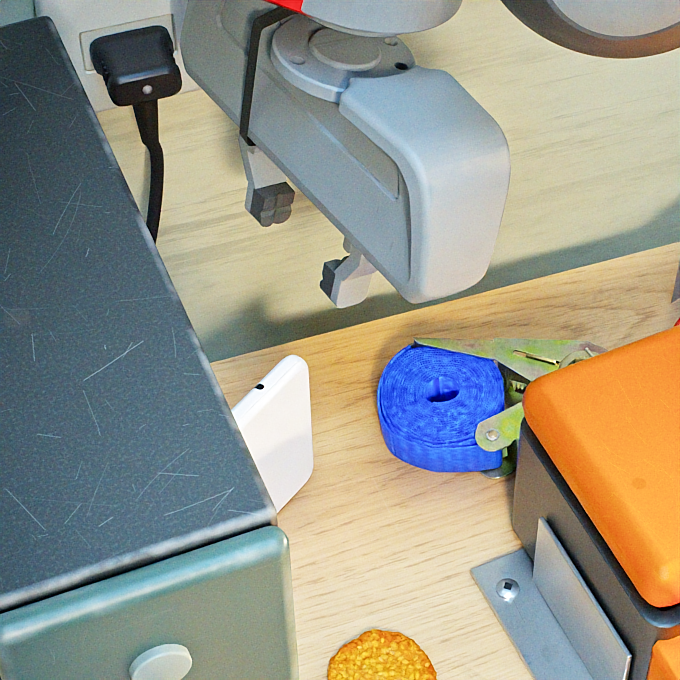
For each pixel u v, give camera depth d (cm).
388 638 93.4
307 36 79.6
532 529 94.3
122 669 63.8
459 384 100.5
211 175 103.0
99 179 72.7
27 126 74.4
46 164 73.1
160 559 62.3
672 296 108.1
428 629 94.5
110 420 65.3
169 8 92.0
